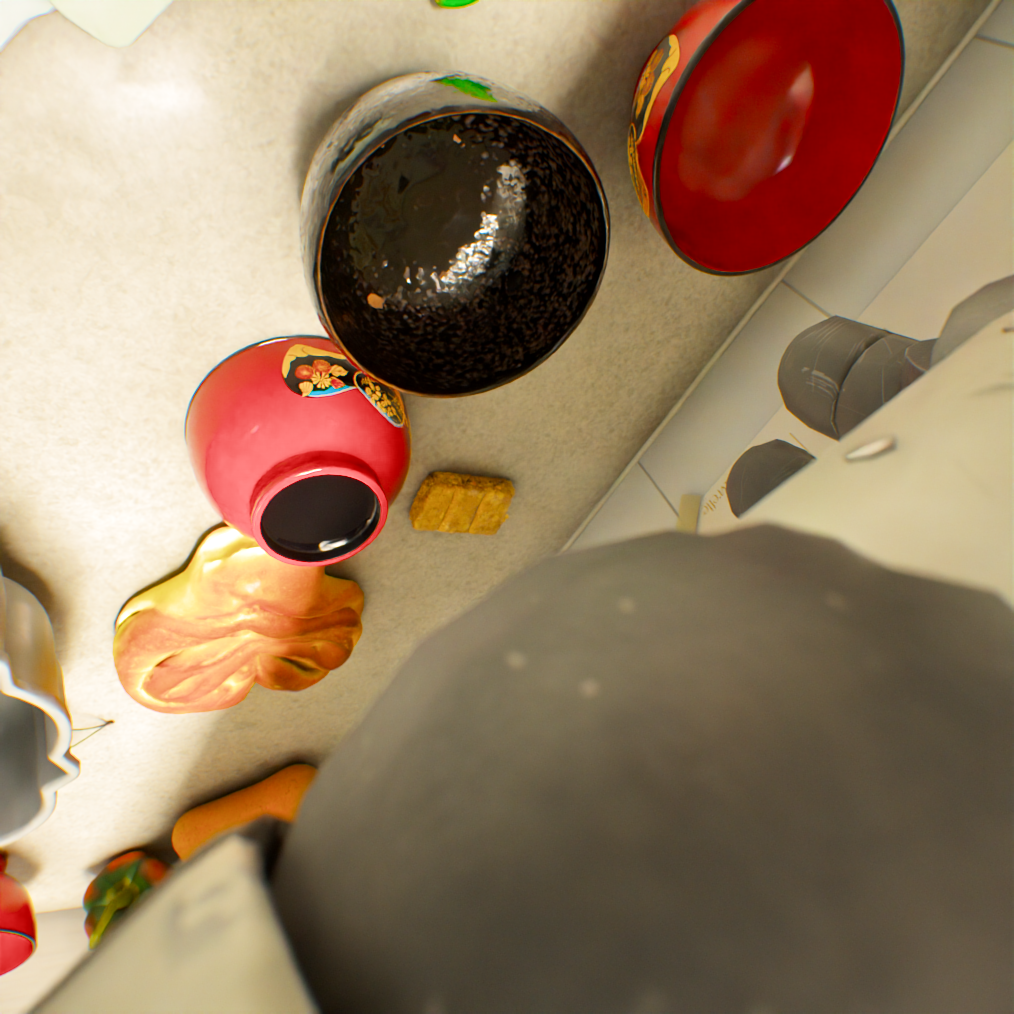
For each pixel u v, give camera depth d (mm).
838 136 313
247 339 328
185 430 346
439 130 279
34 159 251
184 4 237
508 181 302
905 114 374
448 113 216
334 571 458
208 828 564
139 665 394
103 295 292
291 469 306
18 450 324
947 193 351
